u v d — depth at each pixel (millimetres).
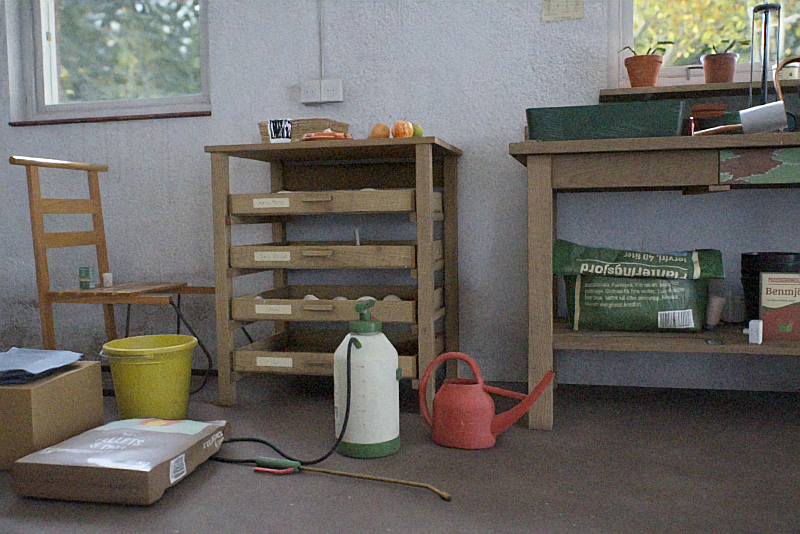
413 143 2298
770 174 2001
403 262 2353
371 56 2868
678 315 2307
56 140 3233
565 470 1846
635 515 1566
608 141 2060
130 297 2649
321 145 2370
